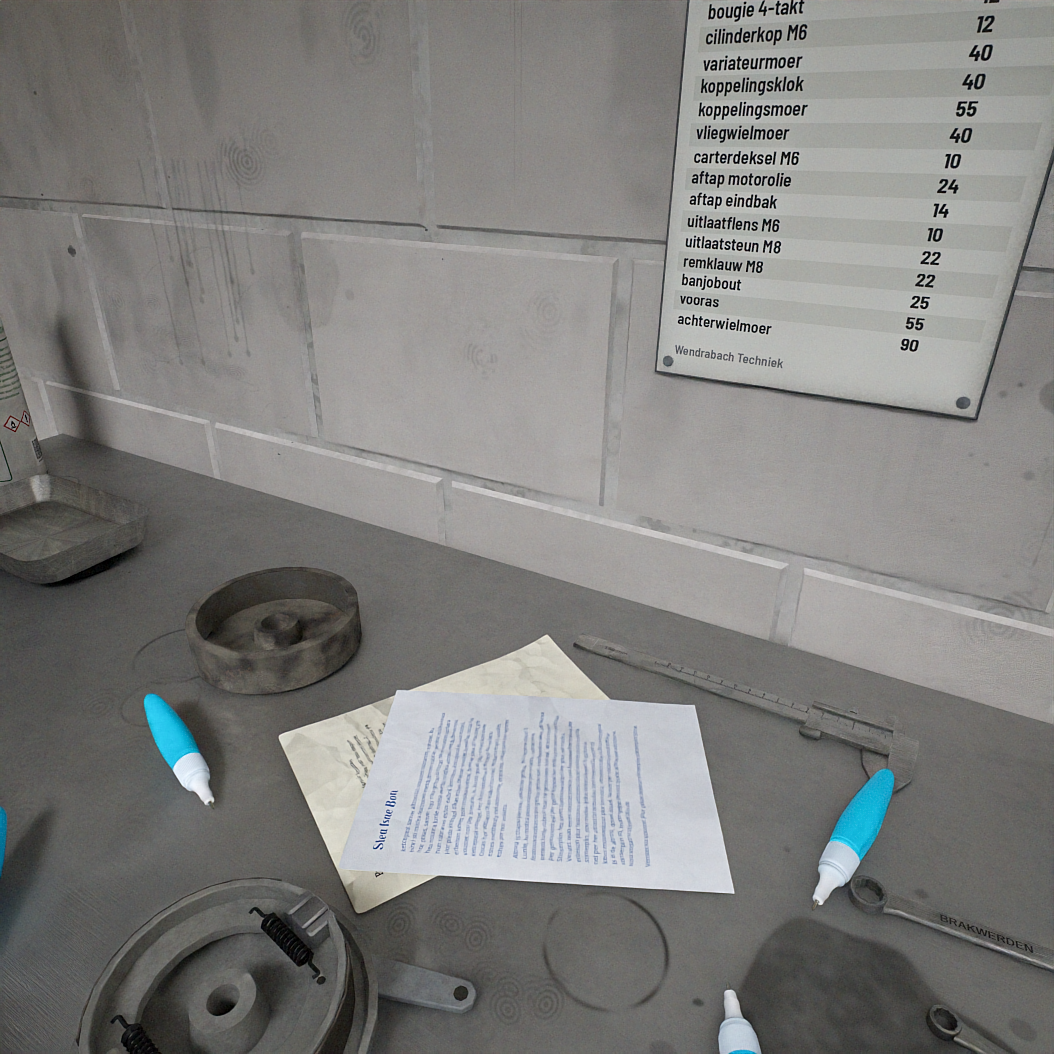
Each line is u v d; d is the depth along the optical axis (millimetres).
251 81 631
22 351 970
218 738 490
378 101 580
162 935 333
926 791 455
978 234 423
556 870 401
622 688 539
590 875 399
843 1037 329
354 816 432
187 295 773
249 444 819
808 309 482
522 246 574
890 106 420
